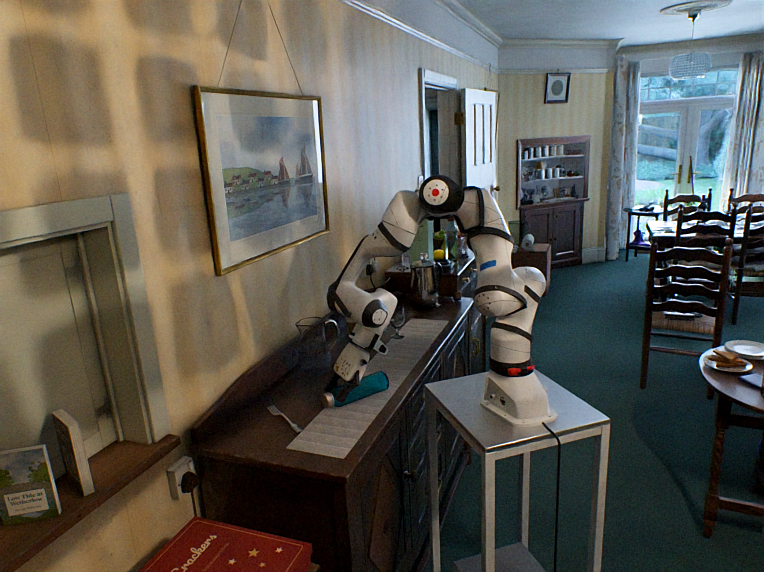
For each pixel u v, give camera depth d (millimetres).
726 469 2765
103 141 1255
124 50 1298
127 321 1343
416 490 2009
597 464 1506
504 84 5966
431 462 1784
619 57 7132
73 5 1168
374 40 2701
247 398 1753
